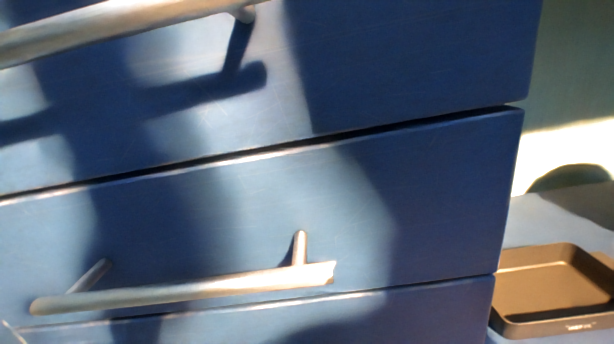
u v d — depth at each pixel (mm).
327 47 127
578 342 416
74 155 155
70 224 178
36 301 156
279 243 181
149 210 171
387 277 193
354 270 190
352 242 179
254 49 128
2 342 244
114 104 142
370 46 127
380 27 123
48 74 135
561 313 460
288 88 136
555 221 677
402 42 126
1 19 124
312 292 201
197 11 87
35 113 145
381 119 142
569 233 630
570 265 541
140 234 180
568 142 785
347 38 126
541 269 551
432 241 178
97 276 179
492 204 164
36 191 180
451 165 153
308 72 133
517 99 136
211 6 86
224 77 134
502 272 564
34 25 88
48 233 182
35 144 153
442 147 148
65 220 177
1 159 158
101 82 137
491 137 145
